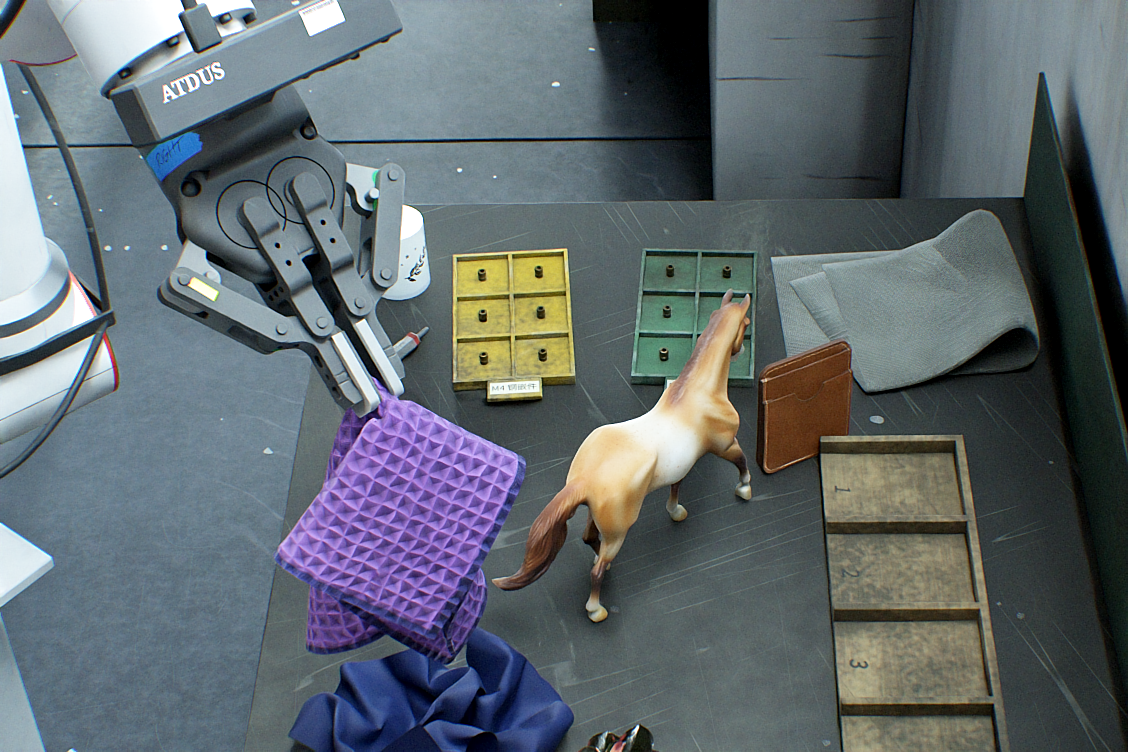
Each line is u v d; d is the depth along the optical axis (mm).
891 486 1505
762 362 1616
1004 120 2007
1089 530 1480
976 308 1605
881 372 1597
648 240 1726
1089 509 1485
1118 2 1490
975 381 1594
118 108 892
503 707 1351
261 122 945
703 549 1477
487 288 1682
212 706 2421
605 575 1462
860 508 1490
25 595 2553
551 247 1723
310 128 984
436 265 1711
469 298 1669
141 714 2416
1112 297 1520
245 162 966
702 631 1423
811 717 1368
